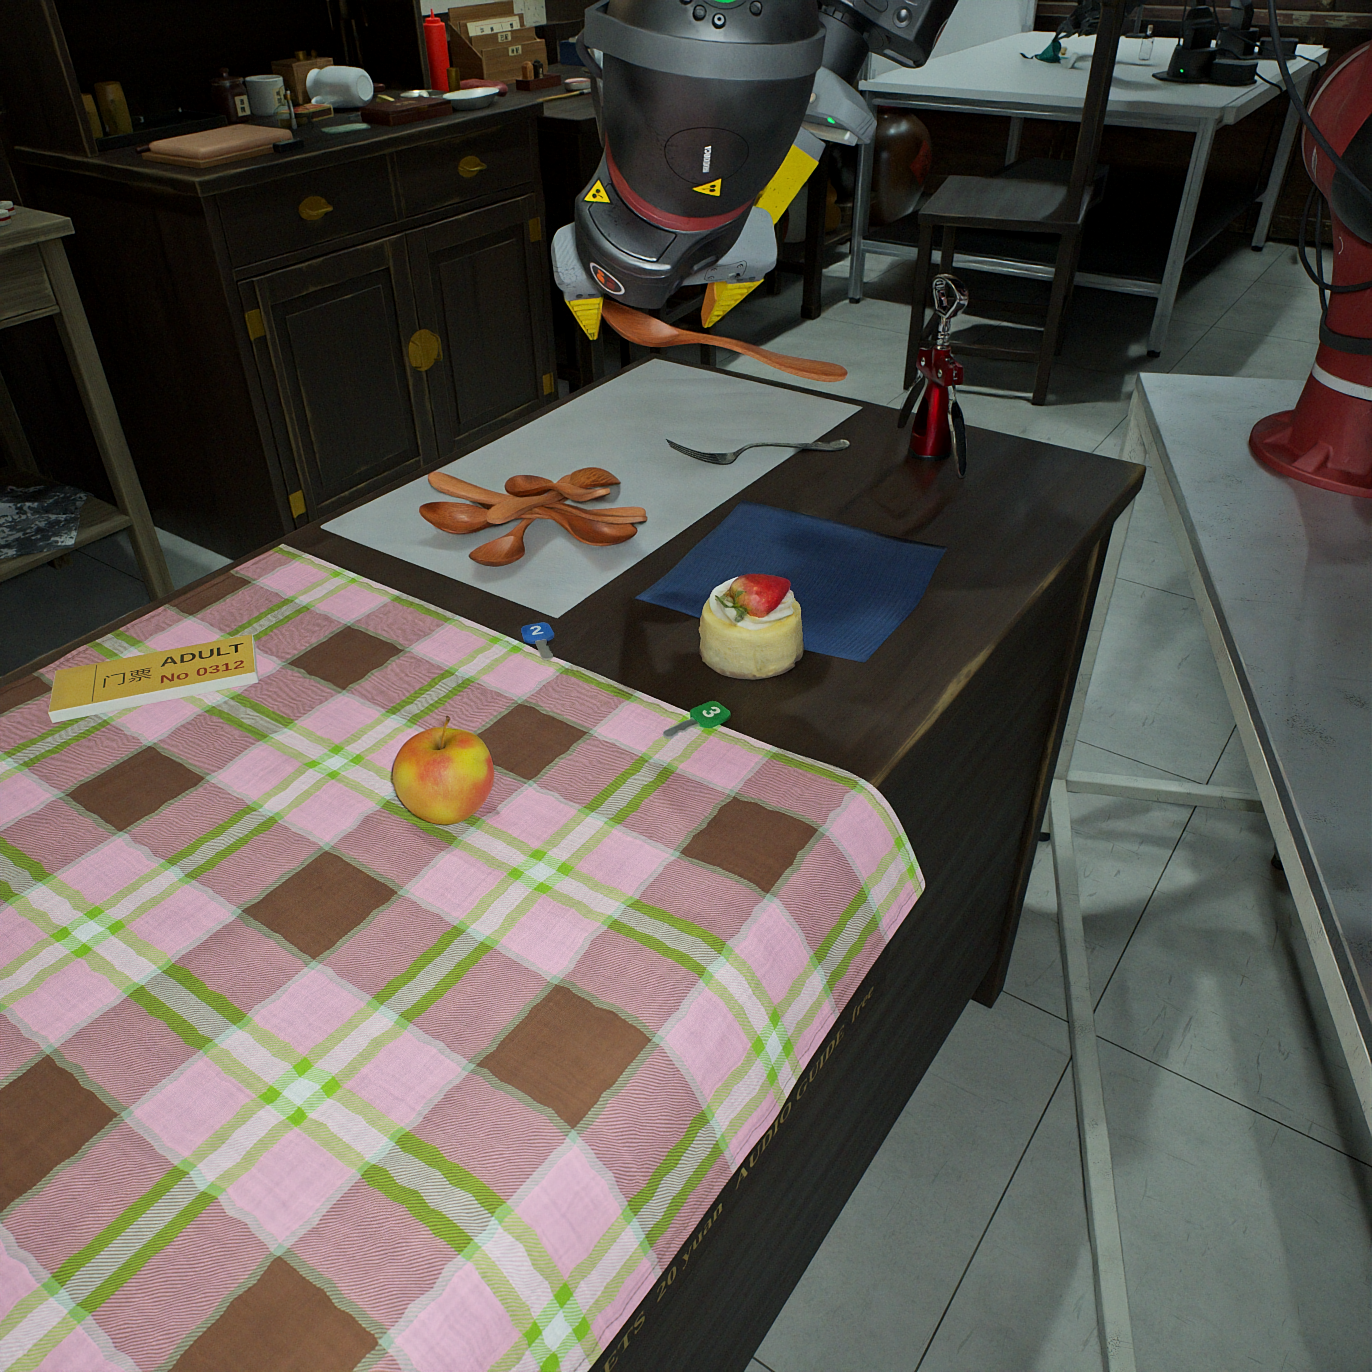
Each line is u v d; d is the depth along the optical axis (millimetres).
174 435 2455
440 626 885
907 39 719
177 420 2417
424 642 867
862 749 753
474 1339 469
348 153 2191
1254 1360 1166
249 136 2115
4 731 786
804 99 491
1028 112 3373
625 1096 544
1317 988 1547
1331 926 662
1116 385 3337
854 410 1221
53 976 608
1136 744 1981
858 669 829
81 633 2343
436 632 878
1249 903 1675
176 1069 558
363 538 1006
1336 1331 1187
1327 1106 1401
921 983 1148
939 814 978
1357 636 895
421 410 2583
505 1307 479
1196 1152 1355
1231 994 1542
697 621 886
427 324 2512
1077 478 1078
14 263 1888
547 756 752
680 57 455
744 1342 1034
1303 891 711
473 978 602
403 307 2440
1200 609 1002
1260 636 898
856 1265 1253
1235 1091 1420
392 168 2305
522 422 1214
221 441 2355
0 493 2305
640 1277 534
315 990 598
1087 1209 1187
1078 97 3268
